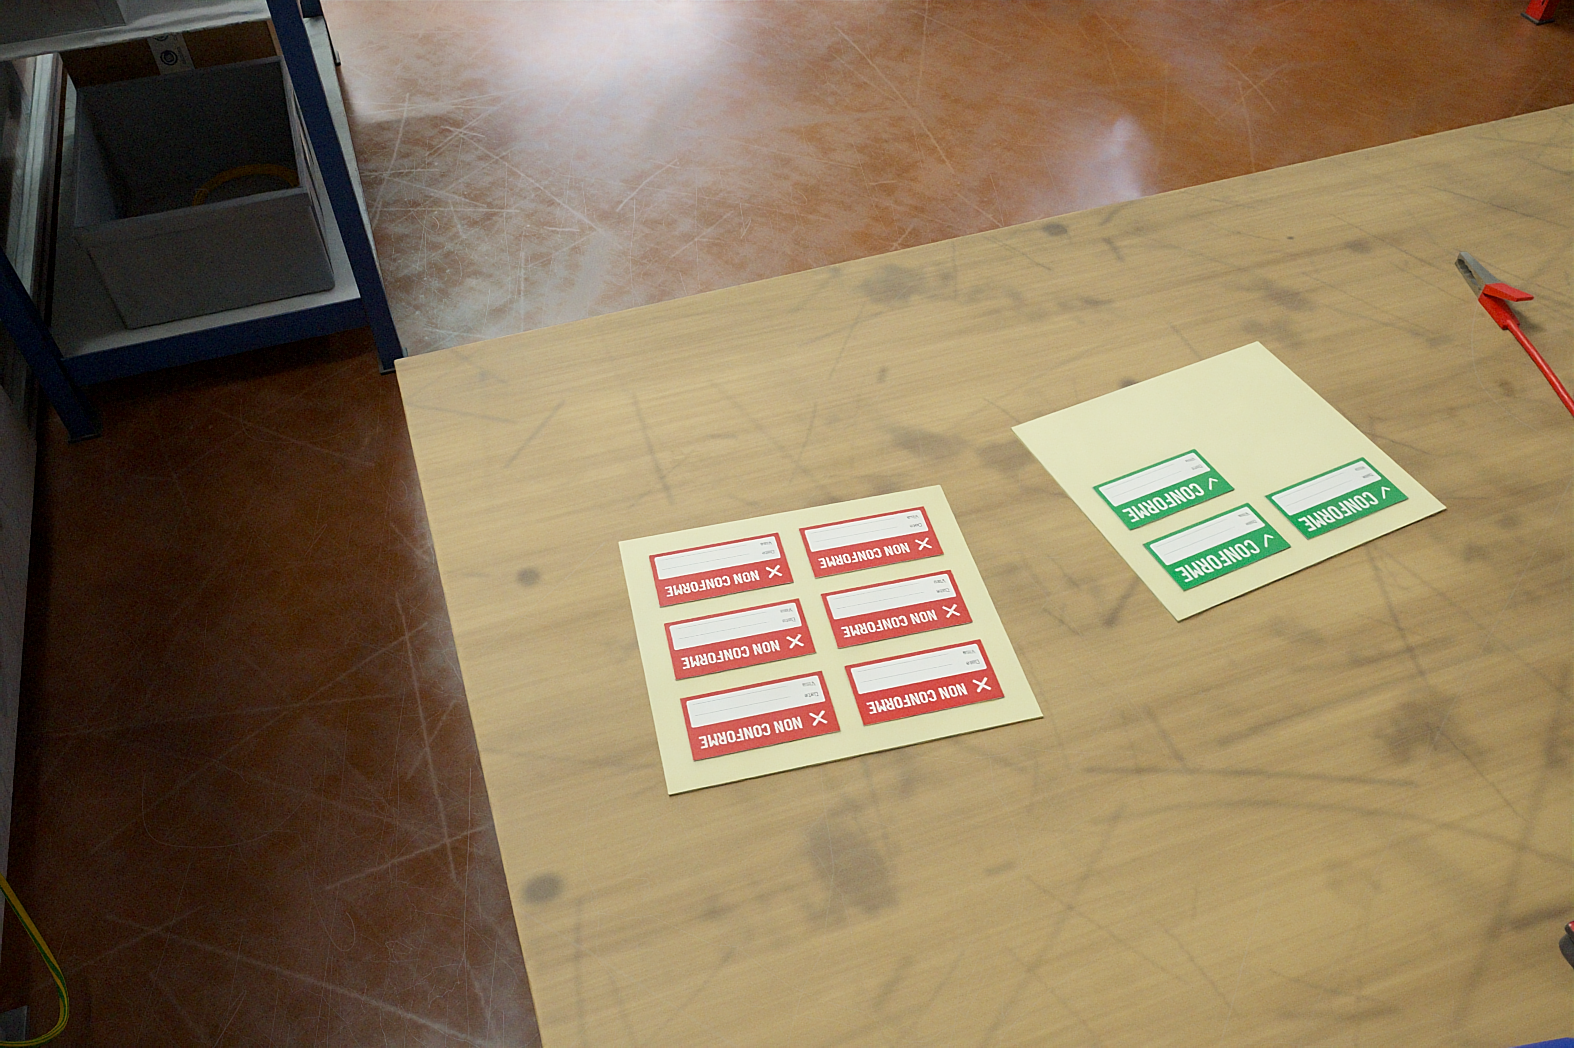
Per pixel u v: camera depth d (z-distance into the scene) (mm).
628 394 529
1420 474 495
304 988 1217
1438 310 565
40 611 1531
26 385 1708
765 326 559
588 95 2353
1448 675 431
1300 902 376
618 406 524
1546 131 665
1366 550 469
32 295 1835
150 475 1687
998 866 384
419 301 1937
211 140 1950
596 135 2258
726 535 474
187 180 1979
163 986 1219
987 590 457
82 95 1833
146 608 1534
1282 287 576
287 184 1970
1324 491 487
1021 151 2217
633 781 404
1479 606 451
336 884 1290
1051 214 2087
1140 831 392
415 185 2152
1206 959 364
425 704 1438
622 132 2265
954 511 483
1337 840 389
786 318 563
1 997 1212
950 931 370
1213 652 438
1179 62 2428
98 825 1336
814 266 1993
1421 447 506
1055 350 547
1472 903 375
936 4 2594
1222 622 447
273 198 1652
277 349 1861
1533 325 557
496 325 1897
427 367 541
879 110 2312
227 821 1339
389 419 1759
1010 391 529
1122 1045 348
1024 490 490
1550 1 2493
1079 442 507
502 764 409
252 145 1977
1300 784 403
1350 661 435
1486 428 513
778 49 2469
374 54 2462
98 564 1581
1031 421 515
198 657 1484
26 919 1129
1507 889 378
